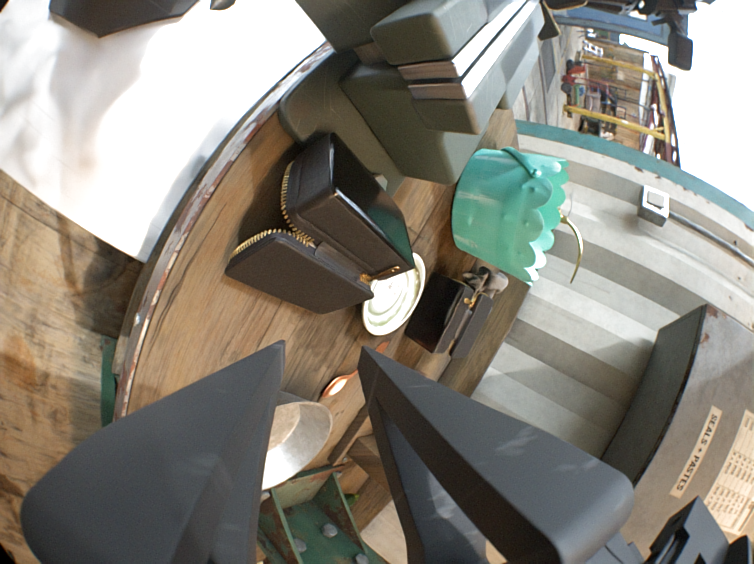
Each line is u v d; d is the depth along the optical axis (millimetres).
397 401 55
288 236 135
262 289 172
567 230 613
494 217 299
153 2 77
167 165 179
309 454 263
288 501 316
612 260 531
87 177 119
